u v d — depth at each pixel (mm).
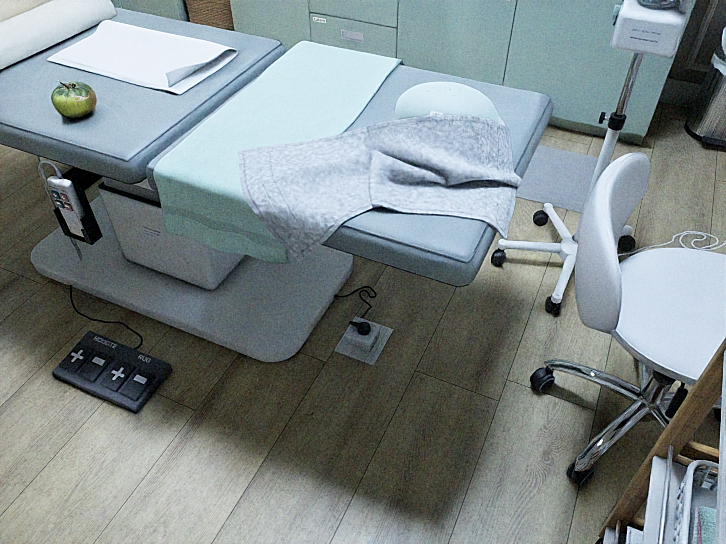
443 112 1182
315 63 1567
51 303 1925
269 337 1743
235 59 1599
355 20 2698
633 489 1165
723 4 2490
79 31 1704
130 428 1601
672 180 2392
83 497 1465
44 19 1630
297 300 1847
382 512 1437
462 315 1884
